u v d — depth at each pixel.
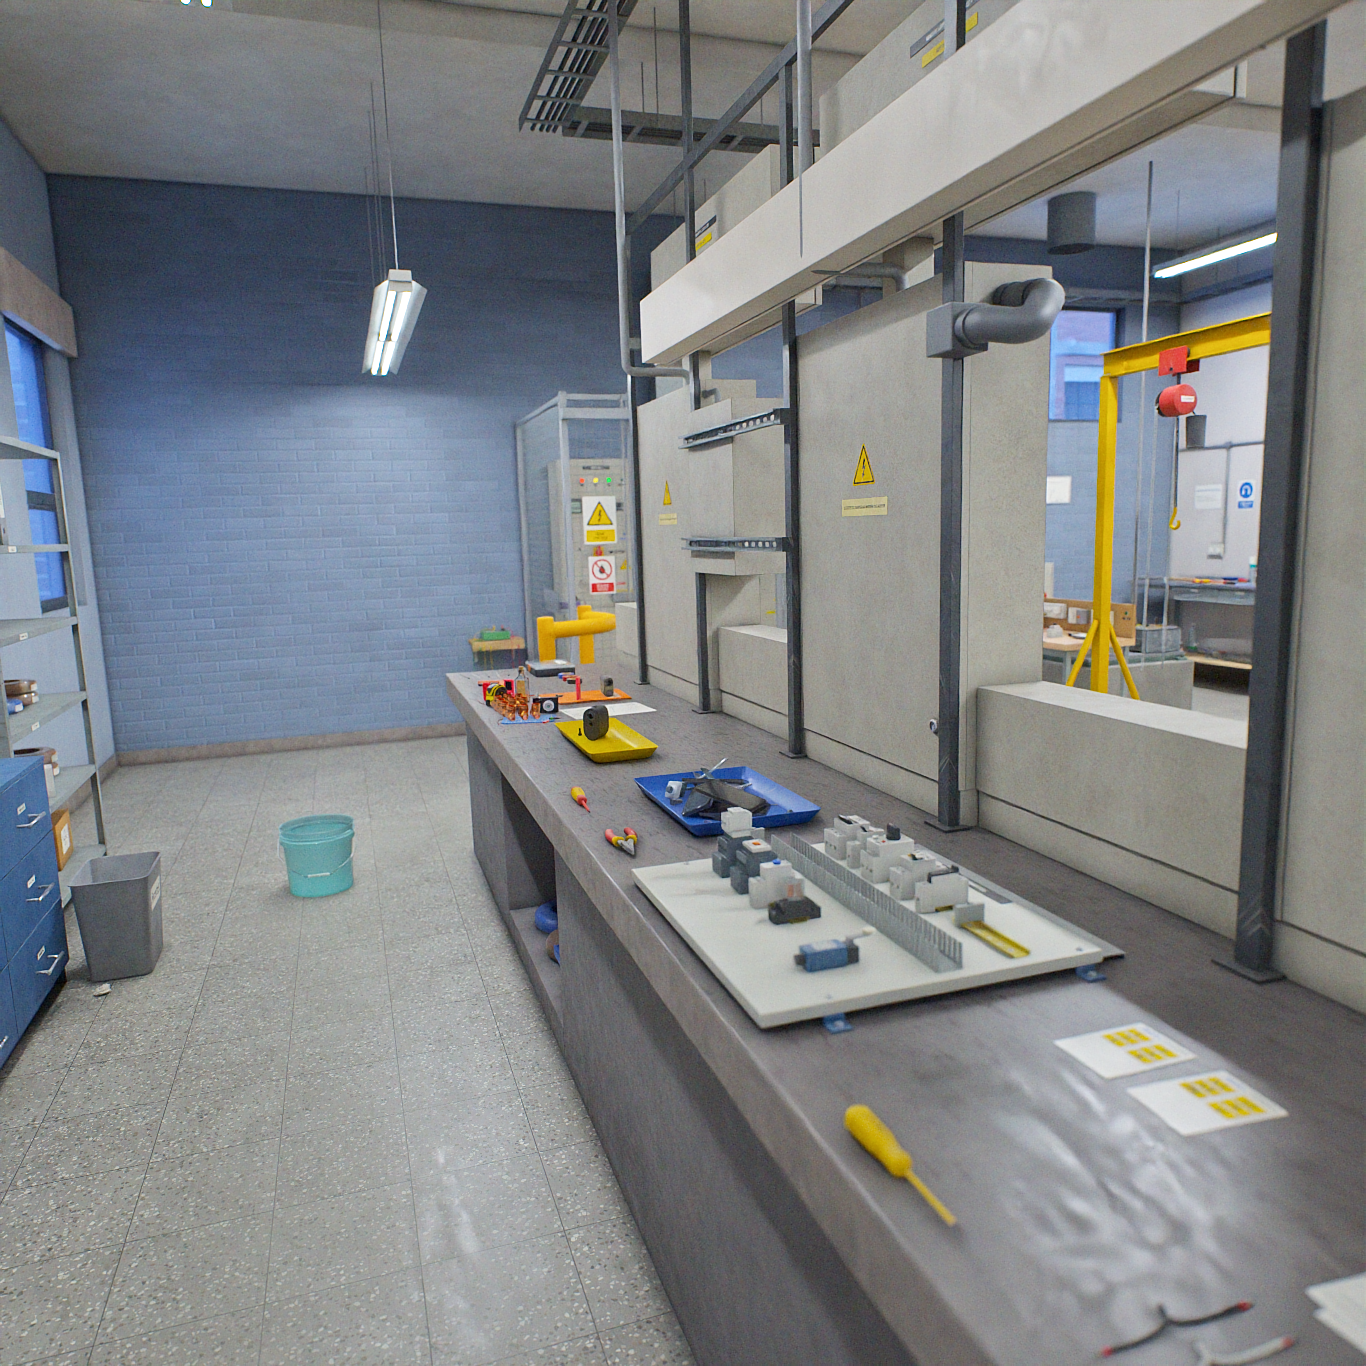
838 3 2.276
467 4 4.511
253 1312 1.990
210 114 5.582
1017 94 1.535
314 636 7.249
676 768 2.731
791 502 2.720
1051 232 7.545
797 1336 1.352
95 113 5.523
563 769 2.761
